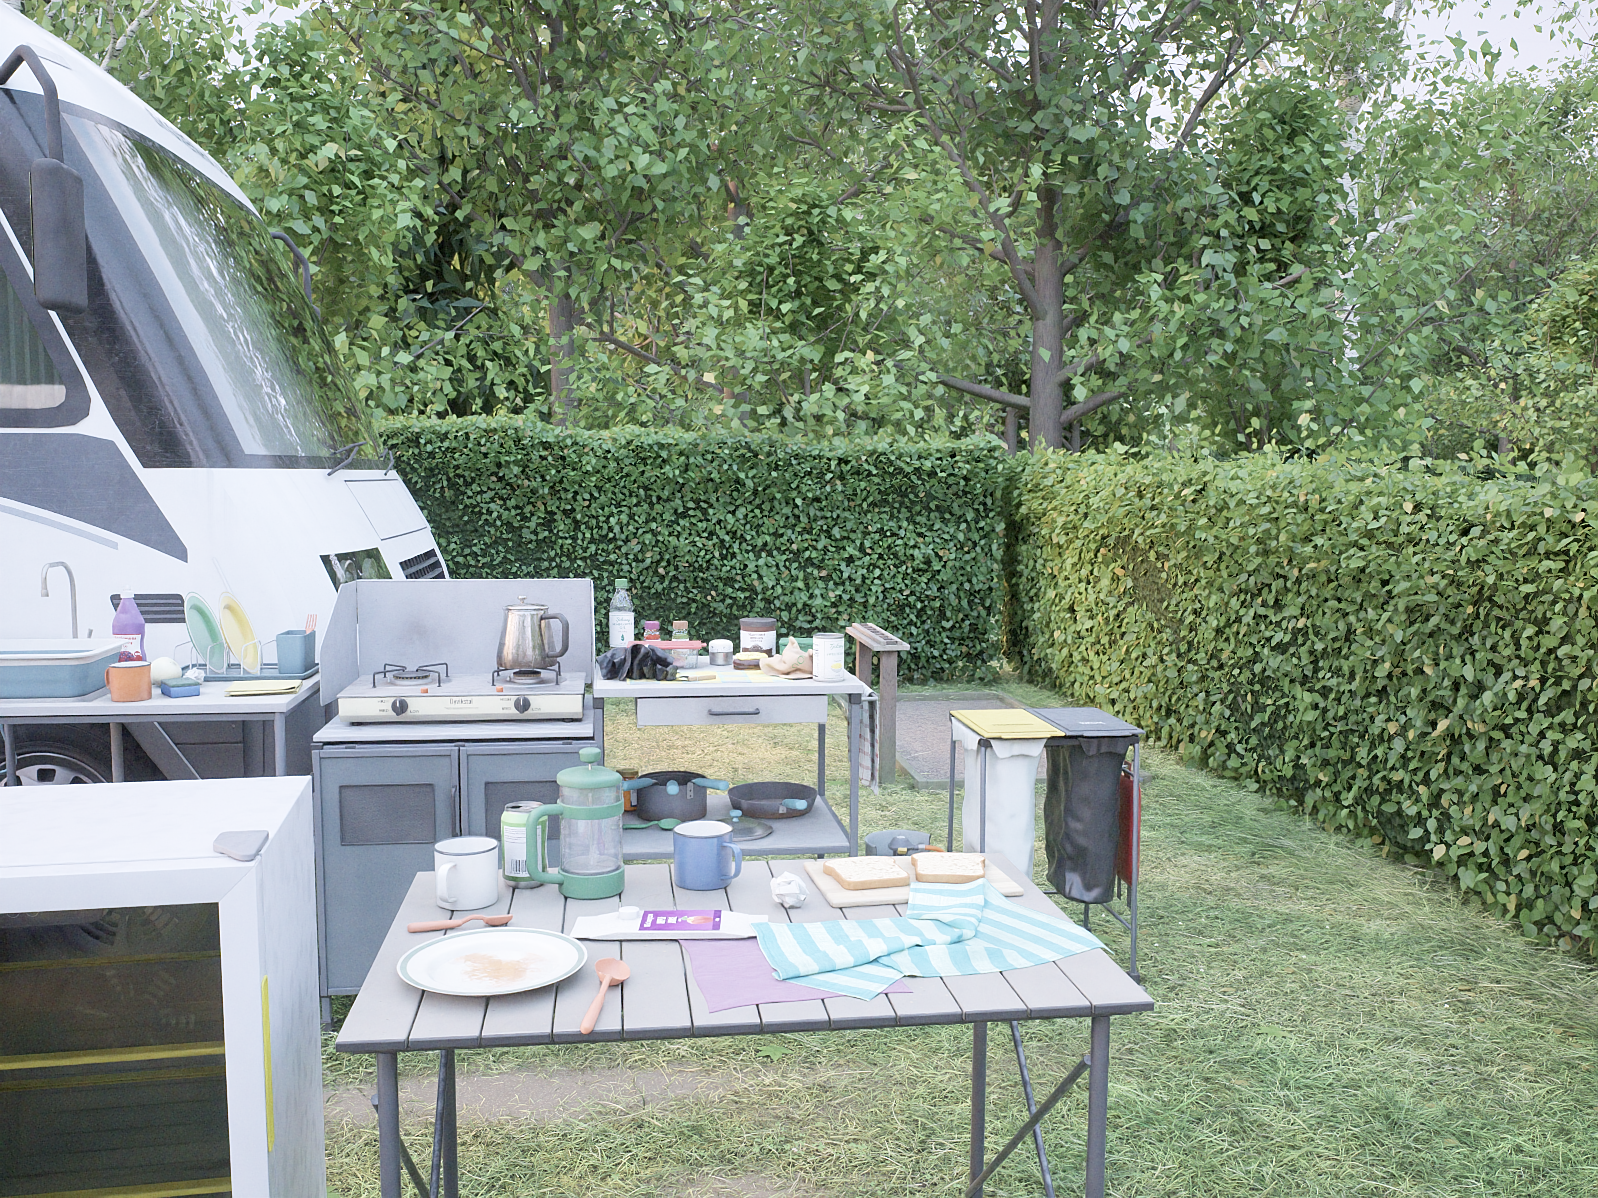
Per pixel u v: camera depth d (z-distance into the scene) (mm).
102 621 3523
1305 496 4635
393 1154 1436
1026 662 8036
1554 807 3412
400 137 9893
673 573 7591
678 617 7670
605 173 11594
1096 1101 1545
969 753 3480
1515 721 3655
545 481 7430
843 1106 2710
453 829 2977
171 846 1534
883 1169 2454
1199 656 5587
